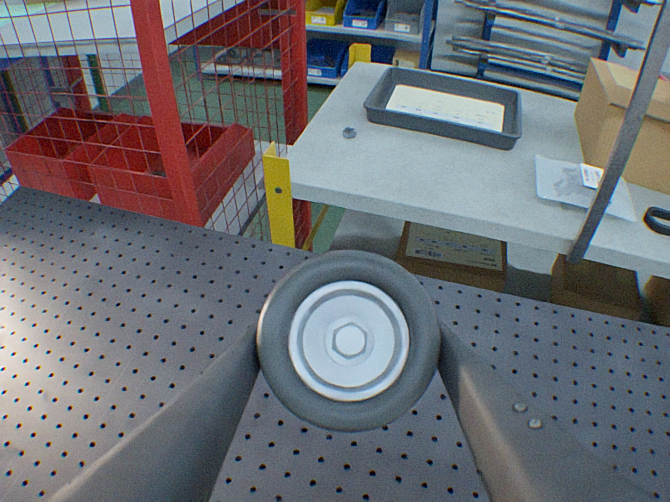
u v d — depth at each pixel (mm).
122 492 65
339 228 1171
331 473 395
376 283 149
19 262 580
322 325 150
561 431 83
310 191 646
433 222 619
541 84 2815
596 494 61
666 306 892
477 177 660
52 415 415
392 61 2888
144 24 522
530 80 2824
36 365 459
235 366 124
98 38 569
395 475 393
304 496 378
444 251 970
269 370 138
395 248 1121
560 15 2448
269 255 600
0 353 465
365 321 151
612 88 640
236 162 1126
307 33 3073
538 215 600
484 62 2468
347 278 149
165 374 466
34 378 446
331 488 384
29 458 375
